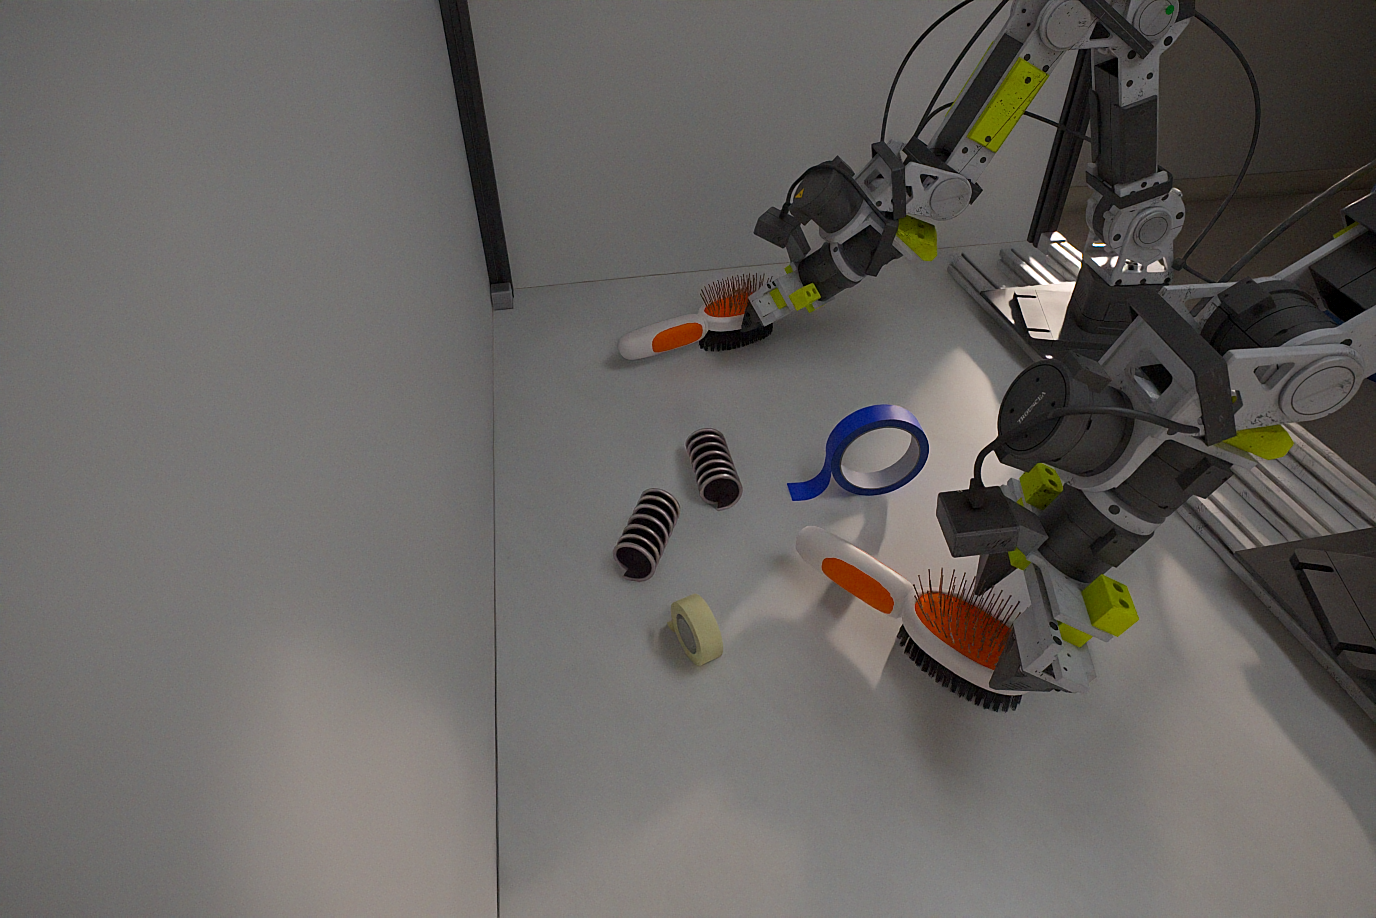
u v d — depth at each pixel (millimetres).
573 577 727
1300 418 425
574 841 542
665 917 504
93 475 143
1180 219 875
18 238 130
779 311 928
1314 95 3029
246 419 215
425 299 541
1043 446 449
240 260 225
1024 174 1194
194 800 162
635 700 627
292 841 208
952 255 1164
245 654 196
